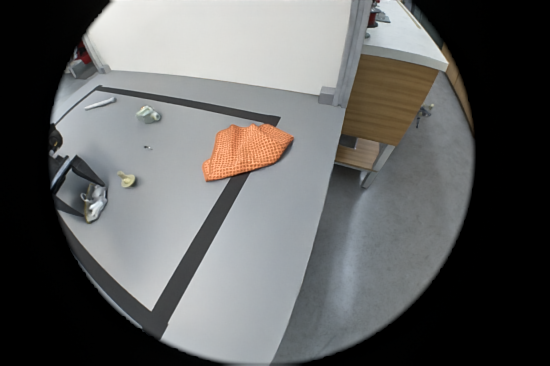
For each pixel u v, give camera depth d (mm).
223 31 522
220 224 333
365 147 1169
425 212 1060
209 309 248
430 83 597
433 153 1337
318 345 717
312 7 391
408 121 745
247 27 487
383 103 739
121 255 305
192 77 711
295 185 370
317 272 937
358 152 1149
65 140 551
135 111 601
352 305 816
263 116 517
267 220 330
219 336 224
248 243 308
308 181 373
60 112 701
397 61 601
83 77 3212
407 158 1336
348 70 438
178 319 239
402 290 814
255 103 560
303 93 571
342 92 487
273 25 457
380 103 745
